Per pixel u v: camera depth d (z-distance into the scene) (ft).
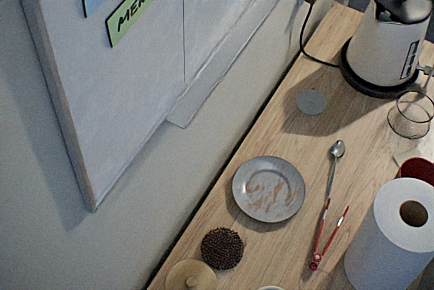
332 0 5.354
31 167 1.890
